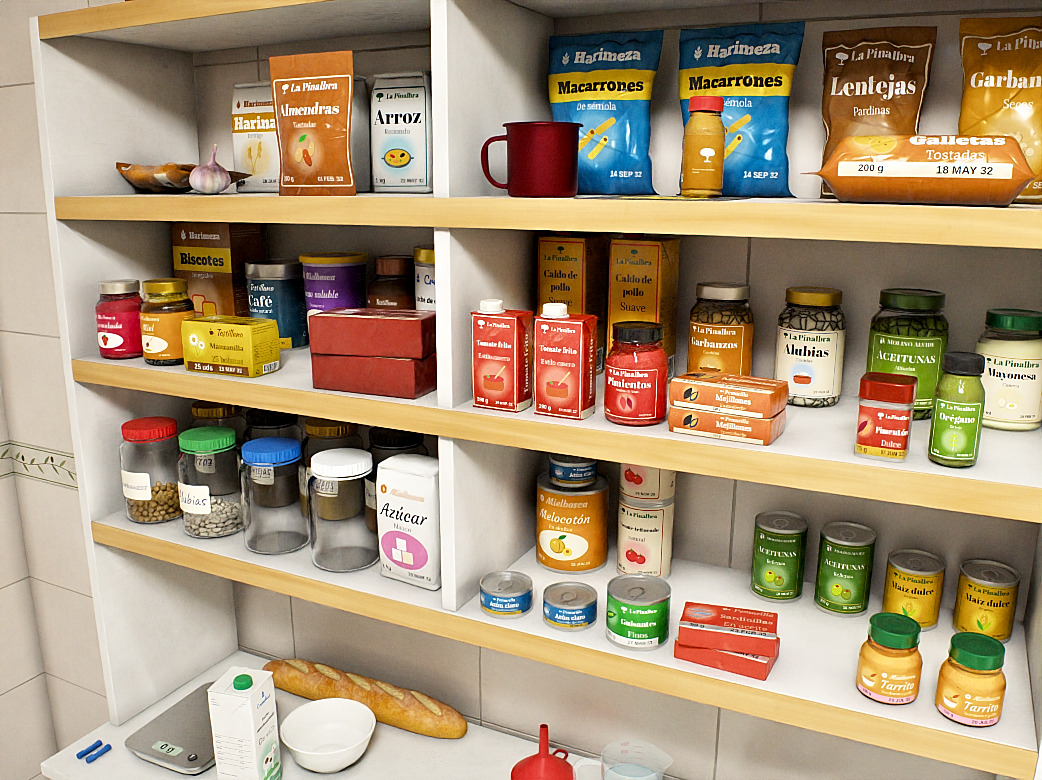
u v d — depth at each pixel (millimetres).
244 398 1158
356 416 1080
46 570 1964
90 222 1309
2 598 1944
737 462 877
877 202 812
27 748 2033
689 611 990
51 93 1226
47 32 1188
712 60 1022
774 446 883
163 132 1413
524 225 927
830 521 1150
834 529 1094
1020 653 979
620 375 941
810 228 800
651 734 1339
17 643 1988
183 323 1209
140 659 1481
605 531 1207
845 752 1206
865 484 825
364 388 1091
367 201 1009
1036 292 989
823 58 991
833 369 1021
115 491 1403
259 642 1689
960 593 1020
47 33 1188
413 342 1061
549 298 1155
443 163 966
